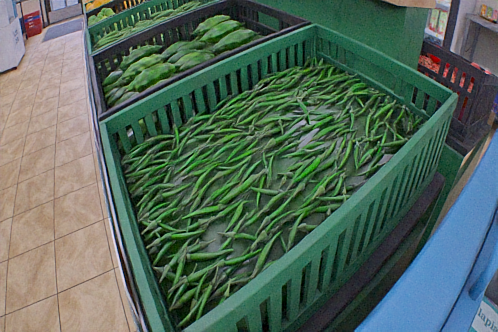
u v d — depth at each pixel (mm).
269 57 660
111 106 742
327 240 280
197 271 343
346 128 492
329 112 521
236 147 478
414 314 177
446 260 210
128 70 700
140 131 523
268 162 458
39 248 1198
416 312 178
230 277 332
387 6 552
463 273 198
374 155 437
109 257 1216
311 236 270
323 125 504
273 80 615
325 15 723
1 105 2403
